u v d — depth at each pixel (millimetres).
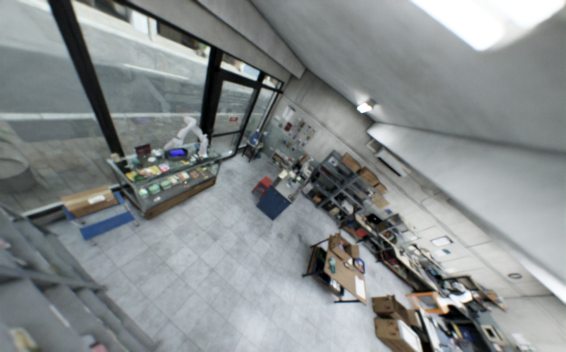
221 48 1547
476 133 591
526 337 2736
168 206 1917
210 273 1765
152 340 1128
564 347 2366
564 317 2550
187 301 1471
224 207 2555
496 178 460
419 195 3197
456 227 3128
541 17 151
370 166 3396
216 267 1848
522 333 2803
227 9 1131
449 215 3087
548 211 316
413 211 3419
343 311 2365
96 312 913
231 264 1974
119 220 1468
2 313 496
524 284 2980
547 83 256
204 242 1978
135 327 1117
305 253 2825
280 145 4290
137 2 869
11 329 486
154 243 1653
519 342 2759
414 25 365
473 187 505
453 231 3195
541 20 150
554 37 200
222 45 1531
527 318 2875
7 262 572
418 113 888
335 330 2074
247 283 1915
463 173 577
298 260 2624
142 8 915
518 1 154
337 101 3101
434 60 421
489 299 3502
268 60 2297
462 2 206
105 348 696
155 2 930
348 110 3087
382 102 1284
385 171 3309
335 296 2492
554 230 291
